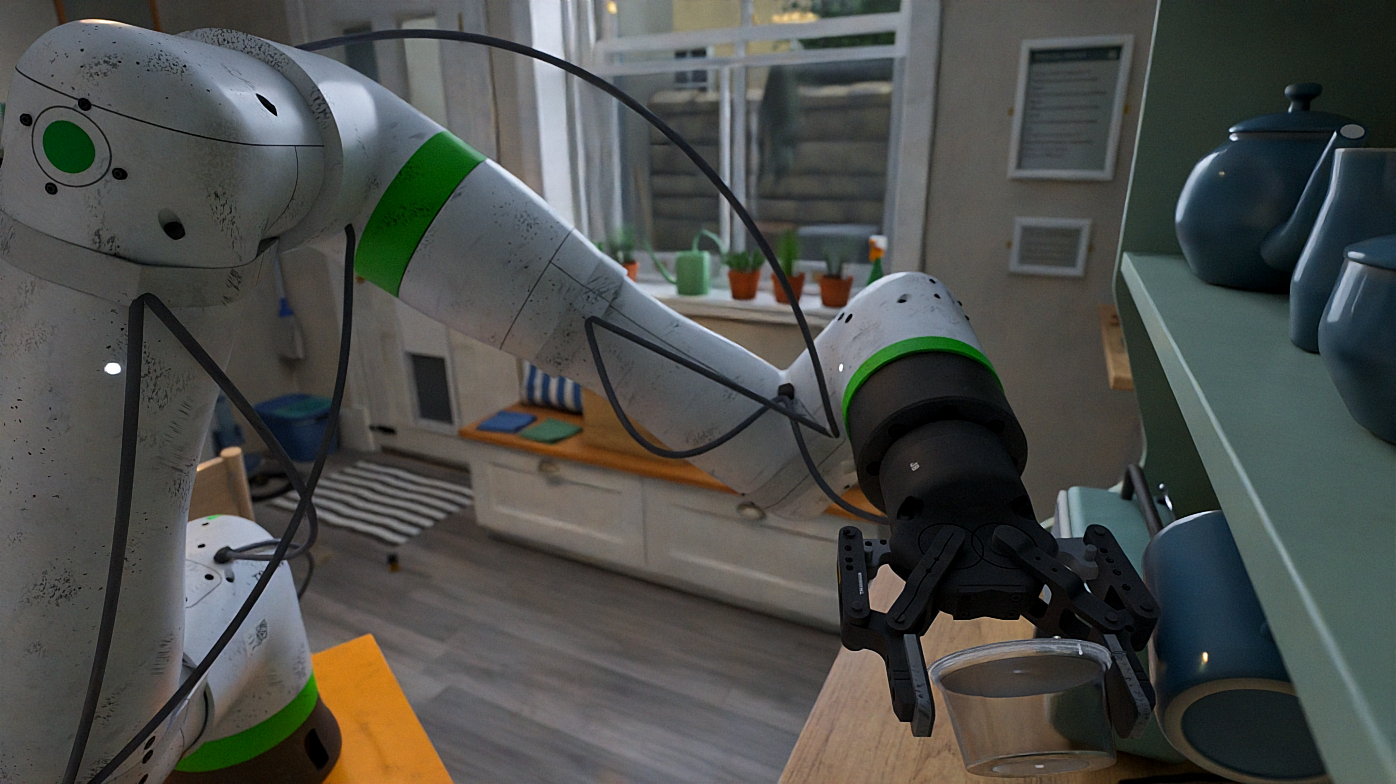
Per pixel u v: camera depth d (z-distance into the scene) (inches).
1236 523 8.74
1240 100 25.55
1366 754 4.88
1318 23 23.96
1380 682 5.31
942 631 30.55
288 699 24.56
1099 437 79.61
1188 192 21.16
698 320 98.13
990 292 80.29
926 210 80.76
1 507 13.17
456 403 124.16
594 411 91.20
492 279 19.03
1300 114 19.19
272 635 23.53
